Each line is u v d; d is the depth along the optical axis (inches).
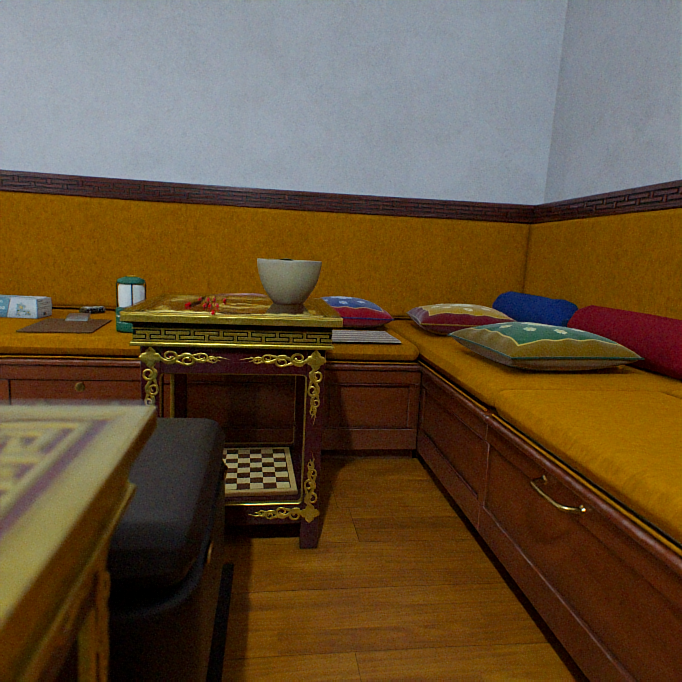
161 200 93.96
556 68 102.71
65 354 69.10
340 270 99.25
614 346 59.15
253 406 73.35
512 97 102.52
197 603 26.21
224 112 96.24
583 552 37.70
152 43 92.96
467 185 104.20
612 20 87.70
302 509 53.39
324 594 47.21
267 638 41.68
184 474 30.78
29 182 90.80
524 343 57.25
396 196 102.74
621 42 85.23
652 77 78.12
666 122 75.04
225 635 41.72
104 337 69.73
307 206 97.22
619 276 76.67
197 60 94.29
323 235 97.77
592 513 36.10
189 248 95.05
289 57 96.15
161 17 92.50
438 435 68.75
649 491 31.20
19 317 81.03
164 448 34.37
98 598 17.97
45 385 69.22
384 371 74.58
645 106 79.26
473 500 56.04
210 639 32.31
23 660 11.28
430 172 102.84
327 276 99.11
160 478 30.02
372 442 76.12
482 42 100.12
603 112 88.91
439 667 39.67
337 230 97.96
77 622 16.12
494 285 103.75
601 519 35.16
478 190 104.65
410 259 100.65
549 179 104.85
